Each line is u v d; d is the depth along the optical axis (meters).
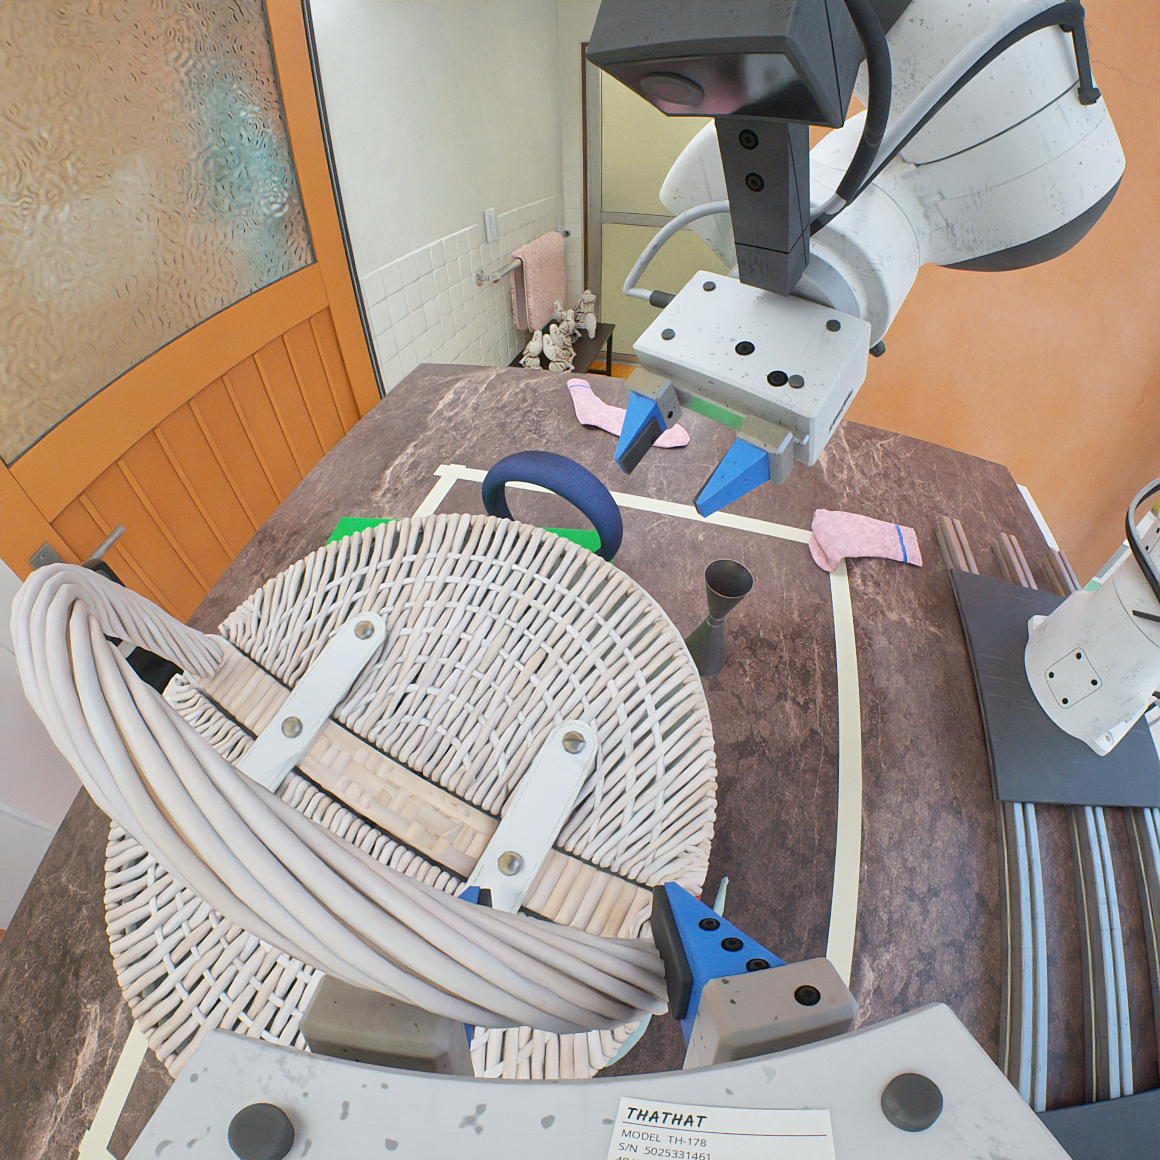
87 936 0.256
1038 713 0.366
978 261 0.160
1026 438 0.723
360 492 0.663
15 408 0.365
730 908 0.322
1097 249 0.430
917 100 0.093
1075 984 0.213
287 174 0.643
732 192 0.142
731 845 0.357
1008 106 0.088
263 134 0.553
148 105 0.355
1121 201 0.358
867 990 0.261
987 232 0.138
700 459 0.695
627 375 2.623
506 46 1.137
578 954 0.057
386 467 0.699
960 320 0.634
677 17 0.075
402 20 0.713
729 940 0.062
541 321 1.953
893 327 0.697
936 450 0.737
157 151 0.406
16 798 0.609
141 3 0.255
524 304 1.894
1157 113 0.243
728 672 0.467
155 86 0.347
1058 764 0.327
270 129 0.560
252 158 0.560
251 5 0.386
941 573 0.545
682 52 0.082
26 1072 0.153
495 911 0.056
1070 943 0.239
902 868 0.324
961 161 0.119
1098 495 0.718
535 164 1.669
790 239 0.144
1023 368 0.635
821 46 0.069
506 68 1.197
